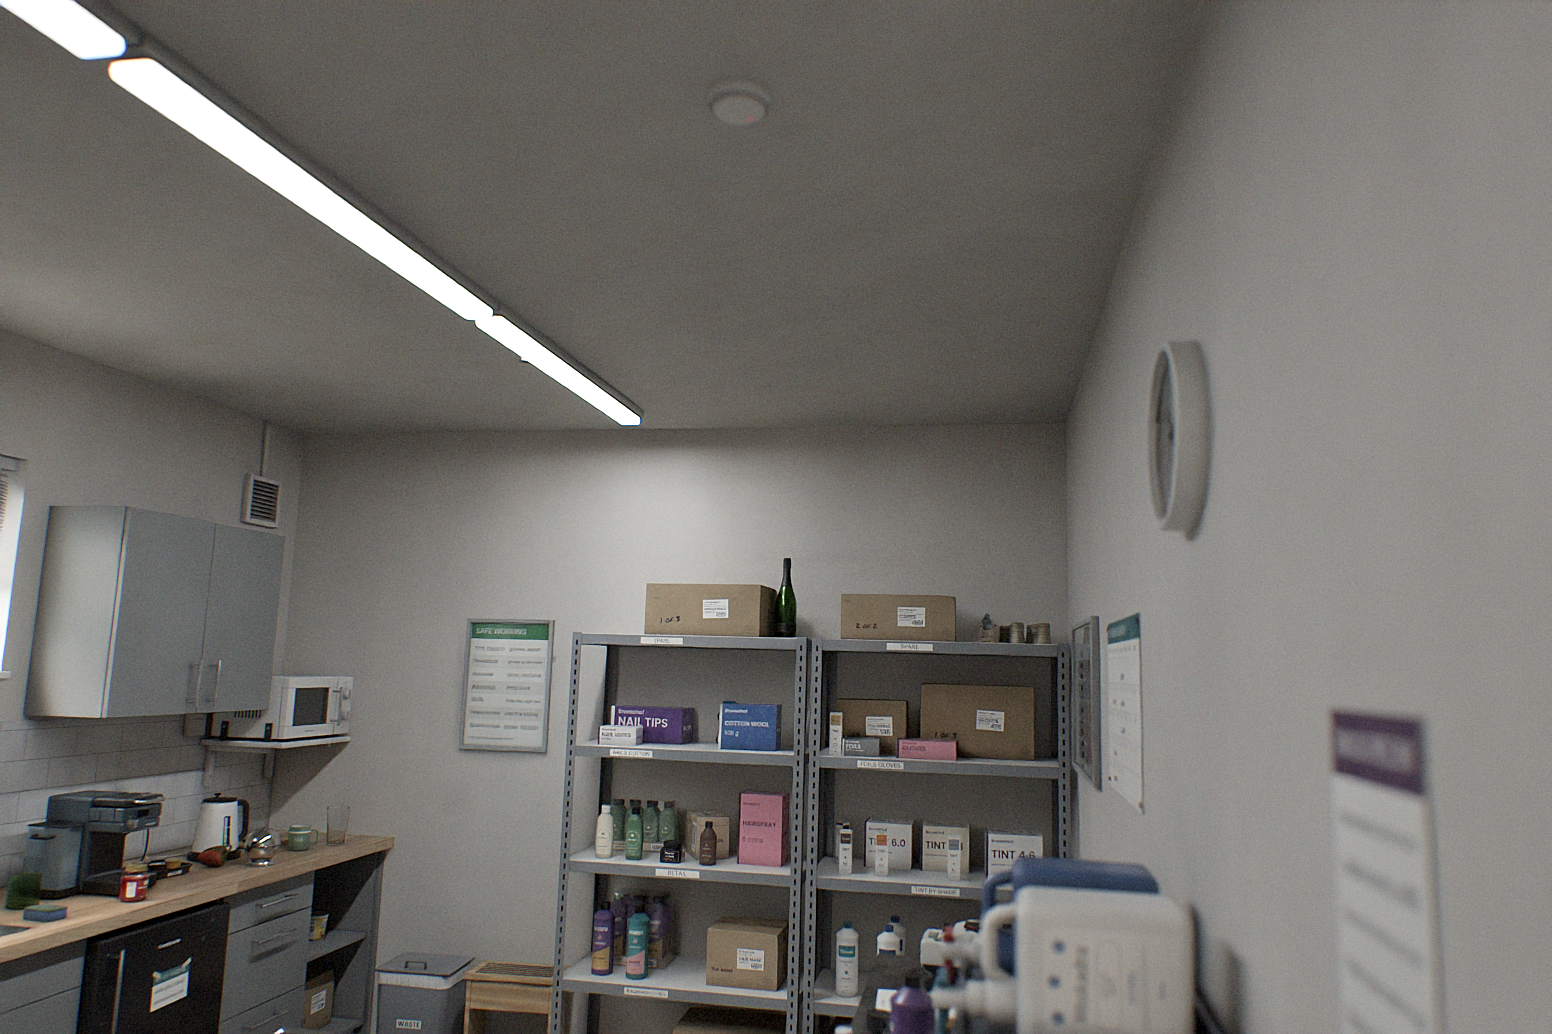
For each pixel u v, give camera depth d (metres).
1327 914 0.990
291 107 1.962
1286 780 1.126
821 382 3.753
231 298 3.039
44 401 3.552
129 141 2.113
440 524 4.713
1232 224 1.377
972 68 1.771
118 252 2.710
